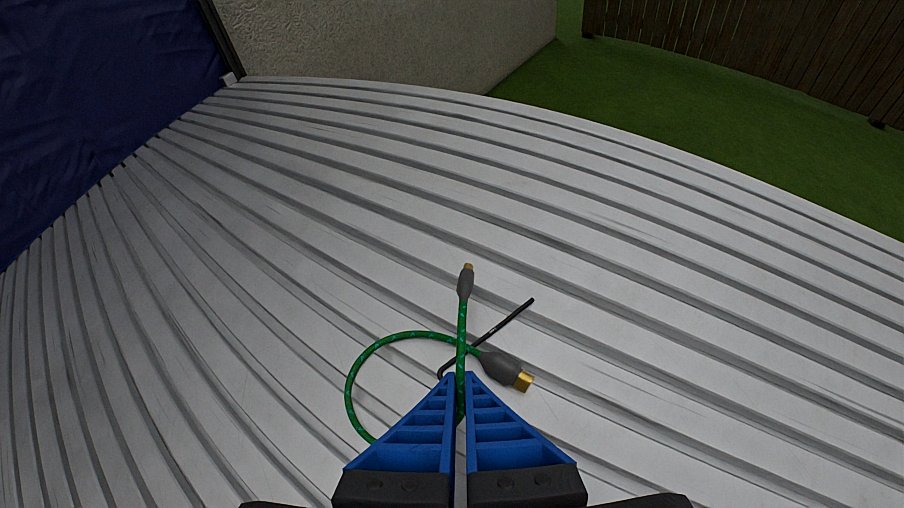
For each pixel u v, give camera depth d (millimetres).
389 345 205
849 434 113
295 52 809
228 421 180
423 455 97
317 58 881
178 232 332
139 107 503
